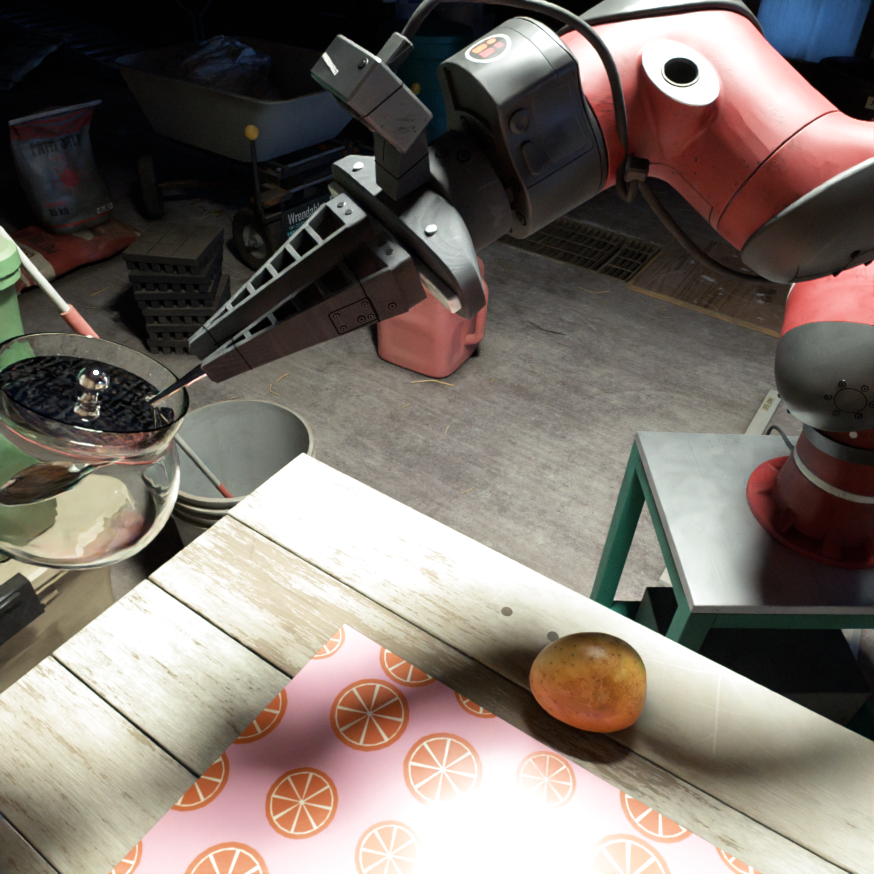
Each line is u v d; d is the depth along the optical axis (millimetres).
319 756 510
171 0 7387
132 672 554
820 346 642
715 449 1072
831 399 641
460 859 461
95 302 2522
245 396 2137
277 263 395
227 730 522
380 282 361
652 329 2539
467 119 378
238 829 468
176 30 6181
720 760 519
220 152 2640
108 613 595
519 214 395
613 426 2104
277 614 603
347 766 505
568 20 333
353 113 329
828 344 636
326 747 515
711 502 984
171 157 3681
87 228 2730
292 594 620
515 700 552
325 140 2809
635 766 514
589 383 2267
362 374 2249
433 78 3725
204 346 384
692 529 943
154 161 2962
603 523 1800
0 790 478
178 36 5987
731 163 367
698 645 899
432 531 682
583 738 530
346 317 372
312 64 2877
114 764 497
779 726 541
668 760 518
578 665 498
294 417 1490
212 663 564
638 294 2738
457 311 370
